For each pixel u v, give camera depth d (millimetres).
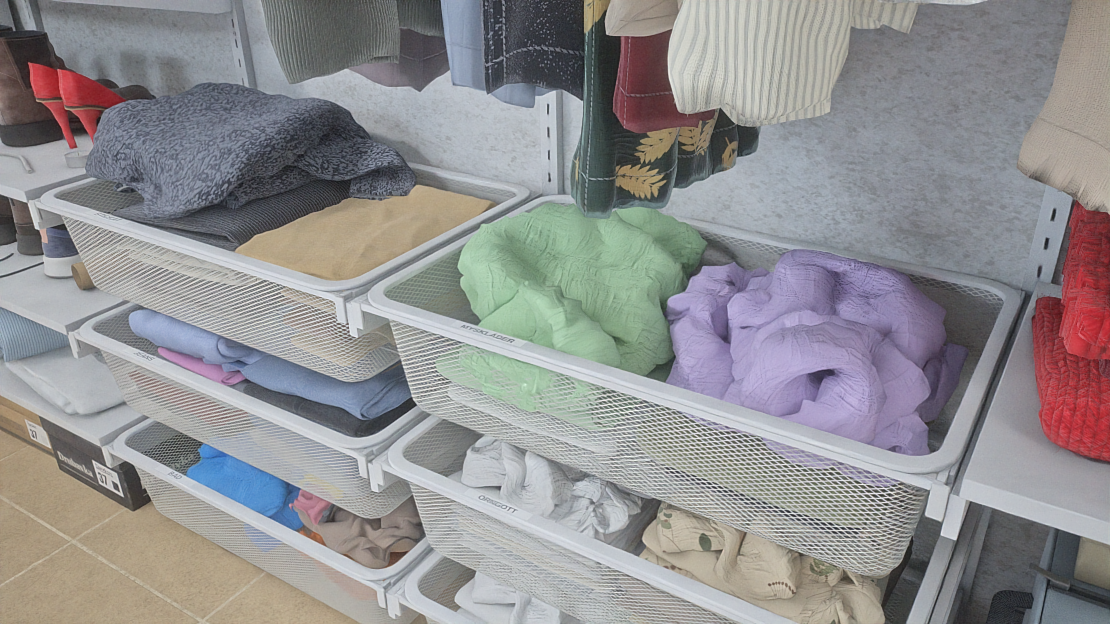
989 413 727
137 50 1668
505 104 1258
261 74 1509
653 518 1123
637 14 599
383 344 1155
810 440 709
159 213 1152
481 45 676
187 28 1566
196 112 1304
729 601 837
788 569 868
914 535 1174
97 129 1279
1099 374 681
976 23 902
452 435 1182
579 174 691
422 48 803
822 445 705
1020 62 894
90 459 1567
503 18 622
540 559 988
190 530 1511
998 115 924
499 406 998
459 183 1311
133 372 1418
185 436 1610
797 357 754
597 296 935
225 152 1145
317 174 1247
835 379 767
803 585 888
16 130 1429
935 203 993
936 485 666
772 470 816
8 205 1627
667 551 941
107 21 1683
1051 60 879
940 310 883
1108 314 621
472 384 937
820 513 763
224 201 1196
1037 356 786
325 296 977
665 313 965
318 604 1358
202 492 1325
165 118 1271
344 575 1322
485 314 957
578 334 846
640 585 912
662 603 960
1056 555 893
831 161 1038
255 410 1145
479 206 1210
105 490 1584
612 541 1024
